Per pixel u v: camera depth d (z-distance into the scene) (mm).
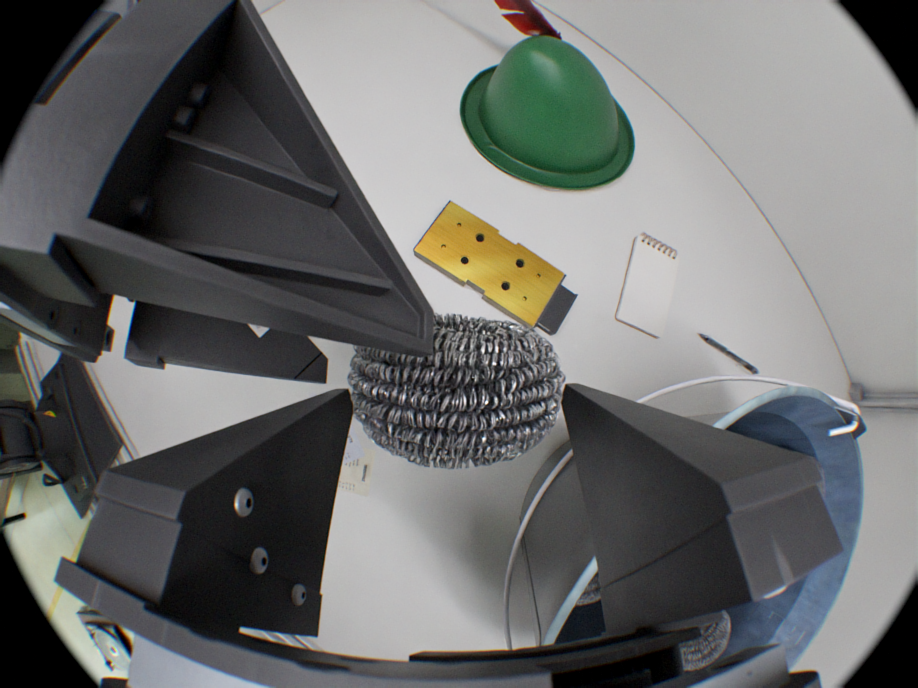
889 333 320
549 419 128
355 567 341
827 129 248
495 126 367
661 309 392
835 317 420
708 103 378
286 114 58
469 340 117
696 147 434
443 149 387
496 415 109
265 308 52
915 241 211
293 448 81
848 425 152
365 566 343
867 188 245
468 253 355
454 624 347
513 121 343
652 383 393
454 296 376
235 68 53
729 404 404
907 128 144
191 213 52
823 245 369
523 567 361
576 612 314
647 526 63
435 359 102
